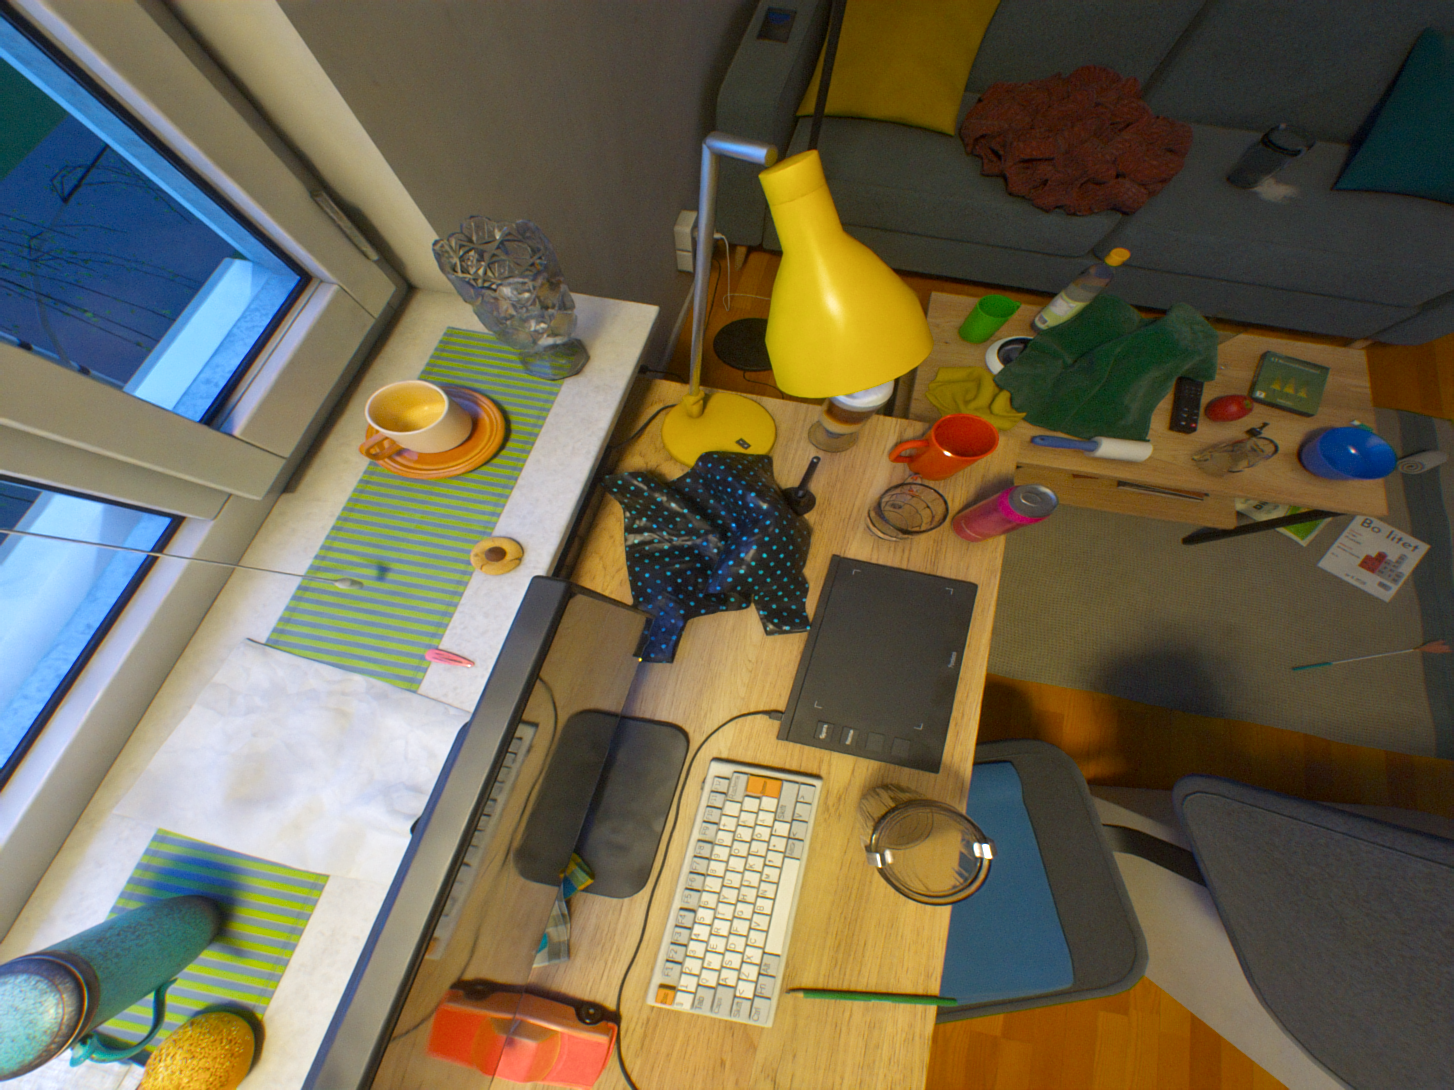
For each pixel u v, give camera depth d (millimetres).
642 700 608
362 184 486
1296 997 583
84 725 438
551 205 726
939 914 547
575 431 581
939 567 664
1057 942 756
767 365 1575
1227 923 660
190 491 463
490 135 569
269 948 428
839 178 1278
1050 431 1071
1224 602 1390
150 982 367
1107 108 1196
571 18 644
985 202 1269
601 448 583
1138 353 986
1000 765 827
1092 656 1339
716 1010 503
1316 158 1306
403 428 556
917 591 644
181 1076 374
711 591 579
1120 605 1383
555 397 593
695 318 475
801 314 330
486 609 518
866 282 315
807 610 644
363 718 480
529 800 257
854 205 1334
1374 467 1012
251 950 428
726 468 632
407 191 485
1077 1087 1073
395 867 446
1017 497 543
